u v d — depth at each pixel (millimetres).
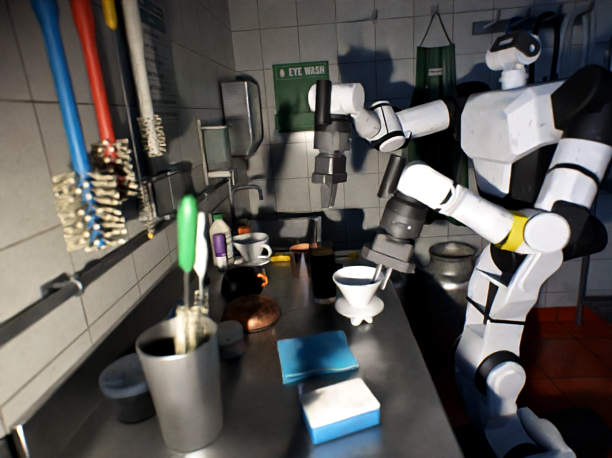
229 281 1038
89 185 596
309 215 2299
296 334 868
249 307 910
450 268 2012
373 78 2090
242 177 2121
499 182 950
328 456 552
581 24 1982
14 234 561
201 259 593
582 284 2289
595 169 725
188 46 1359
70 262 677
